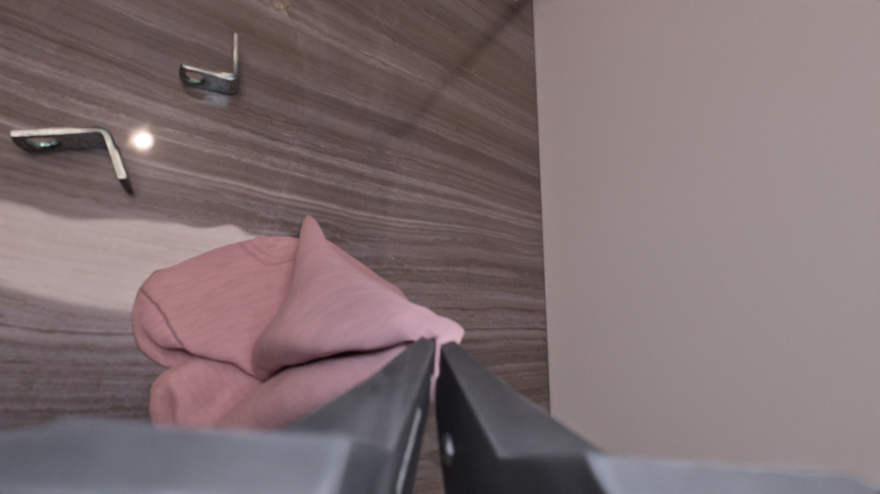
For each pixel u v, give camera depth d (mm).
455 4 534
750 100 334
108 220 256
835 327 261
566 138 524
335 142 371
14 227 229
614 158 448
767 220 306
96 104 267
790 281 286
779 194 303
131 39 289
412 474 69
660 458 341
